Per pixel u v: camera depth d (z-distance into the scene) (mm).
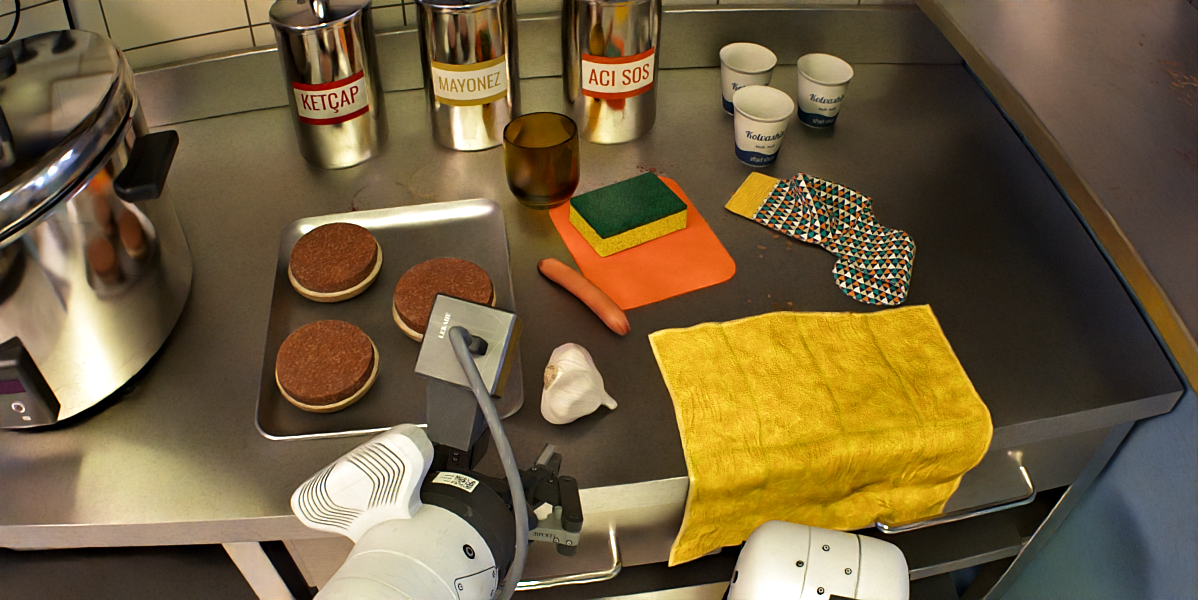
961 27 891
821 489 780
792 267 913
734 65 1094
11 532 671
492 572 453
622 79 972
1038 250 946
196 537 707
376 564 398
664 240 931
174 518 688
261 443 747
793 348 836
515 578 427
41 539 684
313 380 750
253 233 933
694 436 759
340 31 878
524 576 849
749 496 771
